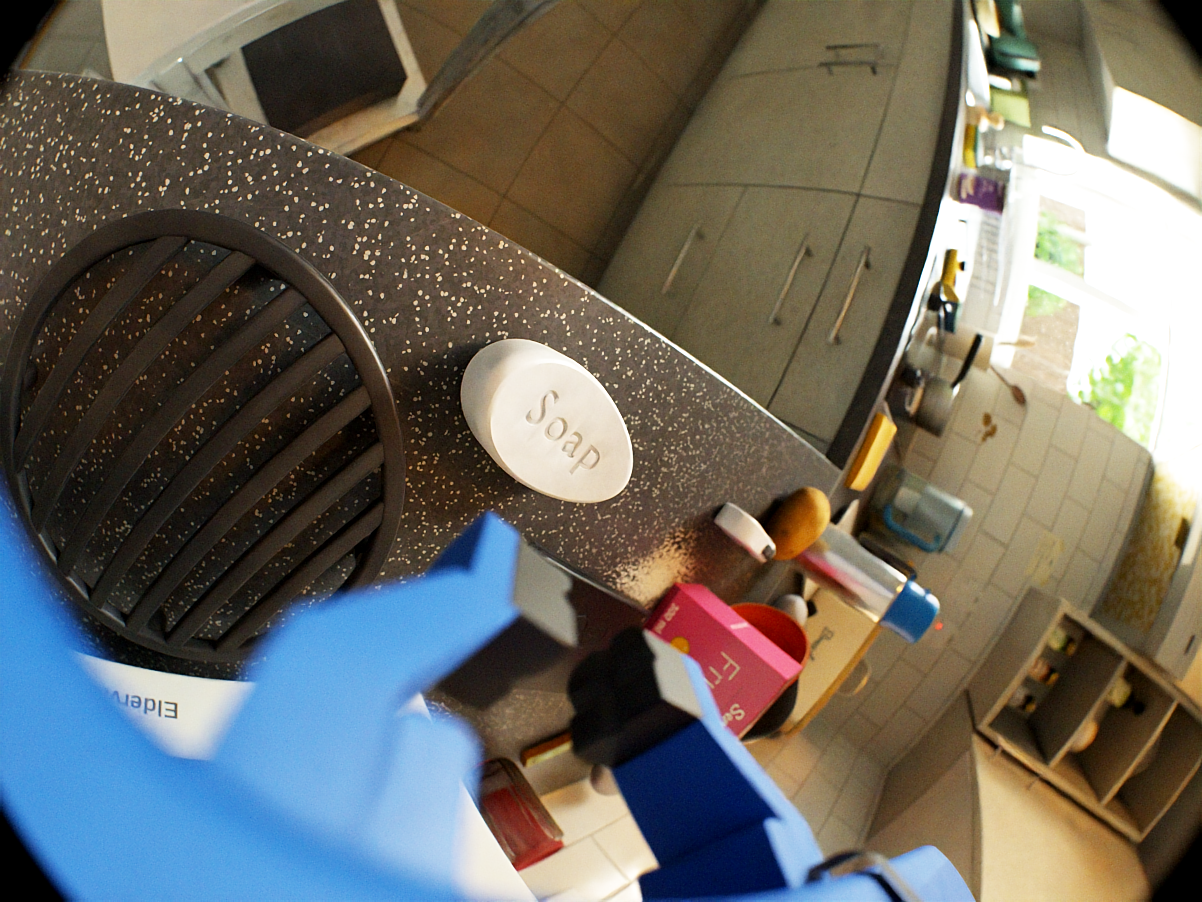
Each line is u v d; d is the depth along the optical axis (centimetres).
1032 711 48.7
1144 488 37.8
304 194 9.0
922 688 74.7
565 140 92.3
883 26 54.2
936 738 60.0
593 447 18.1
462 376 15.6
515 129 83.5
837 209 64.2
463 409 14.9
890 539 93.0
